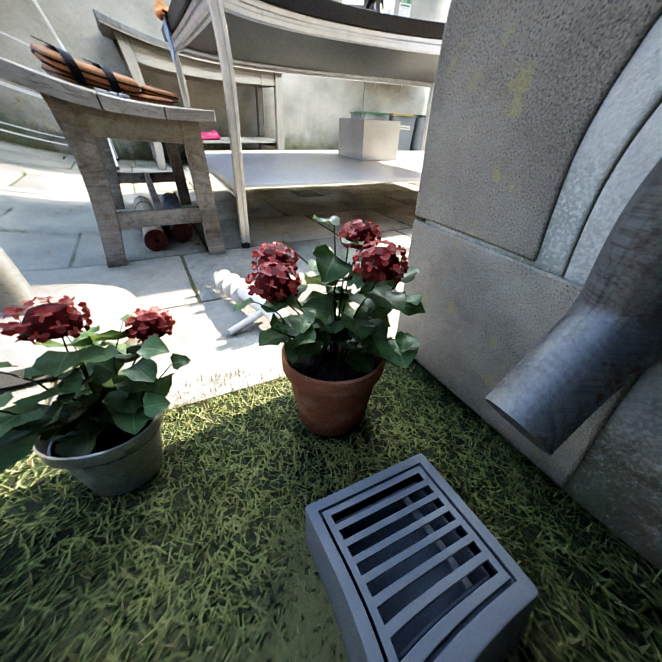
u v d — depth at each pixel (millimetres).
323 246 470
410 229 1681
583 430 466
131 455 446
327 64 1969
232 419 608
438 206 611
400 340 442
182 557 420
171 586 399
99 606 396
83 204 1800
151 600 392
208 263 1205
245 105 3534
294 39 1397
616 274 312
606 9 388
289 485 506
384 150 2098
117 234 1104
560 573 432
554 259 456
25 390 652
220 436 575
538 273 475
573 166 414
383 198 2275
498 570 353
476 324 592
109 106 882
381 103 4184
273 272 420
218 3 1002
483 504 493
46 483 503
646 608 430
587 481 485
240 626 373
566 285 444
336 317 530
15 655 388
